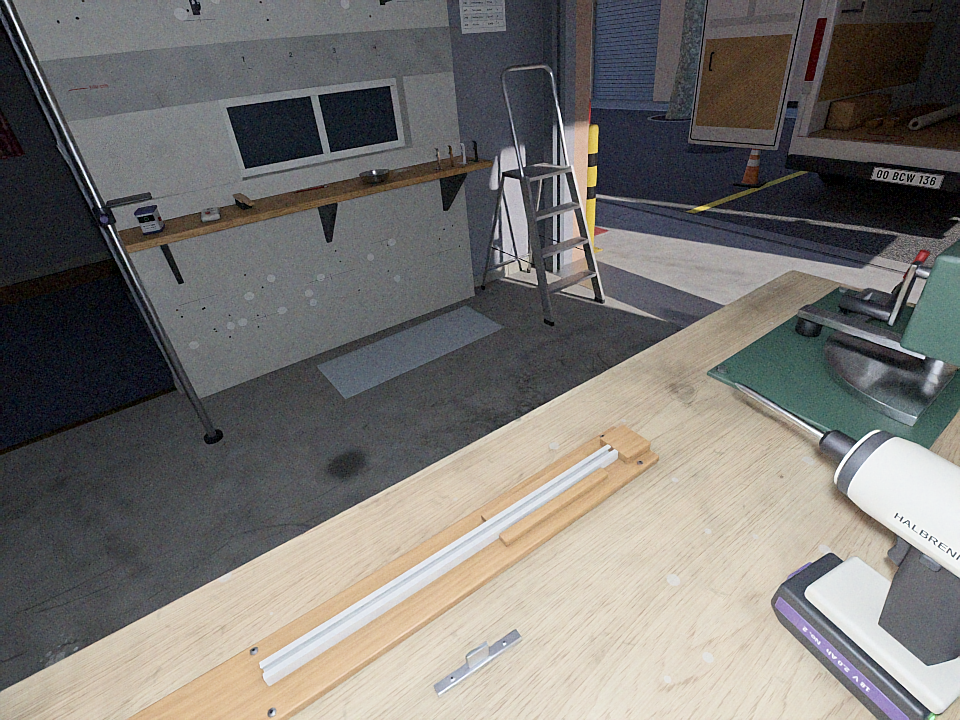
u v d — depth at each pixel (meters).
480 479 0.621
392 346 2.678
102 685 0.434
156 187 1.940
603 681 0.409
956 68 4.793
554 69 2.701
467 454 0.662
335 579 0.515
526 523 0.532
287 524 1.681
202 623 0.482
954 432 0.614
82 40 1.631
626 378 0.780
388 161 2.460
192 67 1.846
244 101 2.060
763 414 0.679
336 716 0.402
